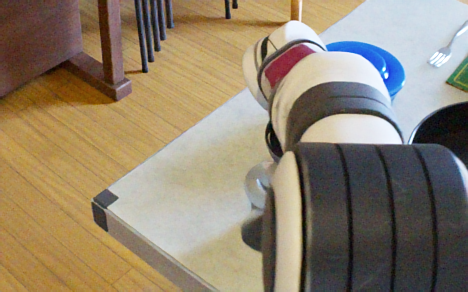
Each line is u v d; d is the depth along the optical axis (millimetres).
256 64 484
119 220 742
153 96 2113
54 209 1710
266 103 487
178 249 713
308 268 193
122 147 1917
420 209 199
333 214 197
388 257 193
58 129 1963
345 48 880
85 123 1992
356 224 196
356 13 1130
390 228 196
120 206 758
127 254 1608
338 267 193
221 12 2541
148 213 752
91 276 1547
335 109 260
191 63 2266
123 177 797
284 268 200
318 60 299
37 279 1526
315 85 282
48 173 1814
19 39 1960
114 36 1972
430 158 215
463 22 1128
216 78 2205
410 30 1096
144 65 2194
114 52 2002
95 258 1591
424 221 197
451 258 194
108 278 1546
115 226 753
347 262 193
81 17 2470
